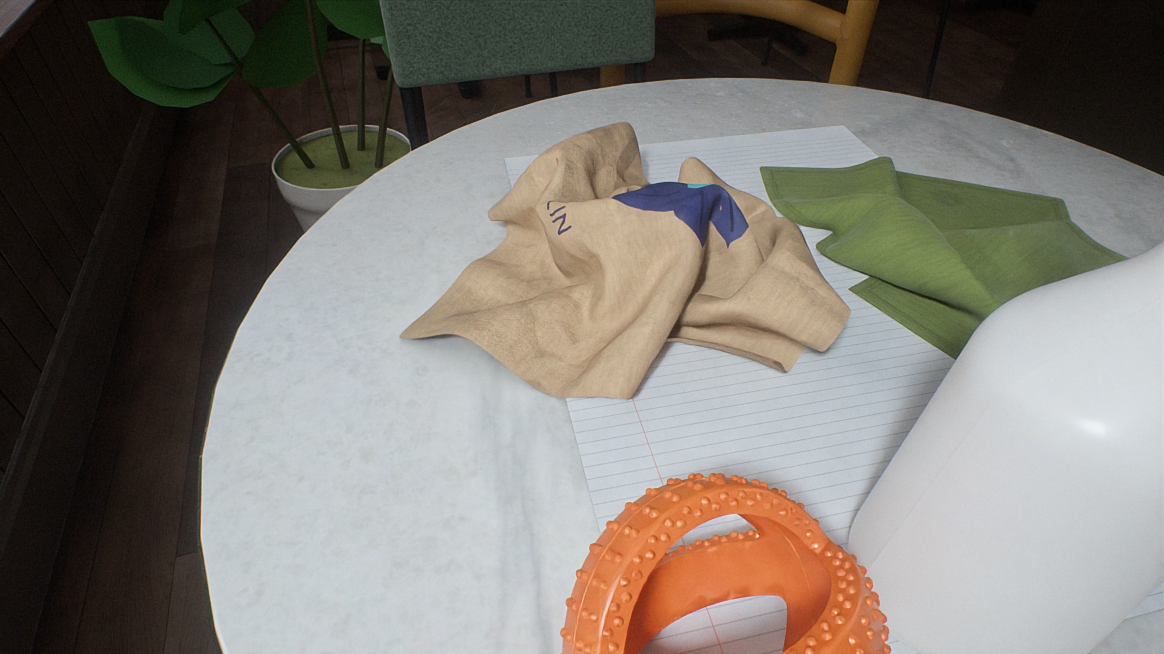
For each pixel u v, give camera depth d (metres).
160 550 1.080
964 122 0.586
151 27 1.240
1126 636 0.252
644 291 0.350
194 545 1.087
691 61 2.692
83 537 1.095
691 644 0.249
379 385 0.346
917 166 0.526
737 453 0.315
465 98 2.398
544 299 0.370
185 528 1.110
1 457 1.016
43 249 1.269
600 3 0.990
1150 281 0.168
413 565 0.272
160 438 1.250
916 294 0.403
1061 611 0.198
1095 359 0.168
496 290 0.397
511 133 0.561
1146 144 1.088
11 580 0.952
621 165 0.433
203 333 1.467
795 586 0.234
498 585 0.266
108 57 1.166
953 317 0.386
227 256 1.680
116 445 1.237
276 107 2.338
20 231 1.204
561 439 0.321
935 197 0.488
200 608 1.010
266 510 0.290
